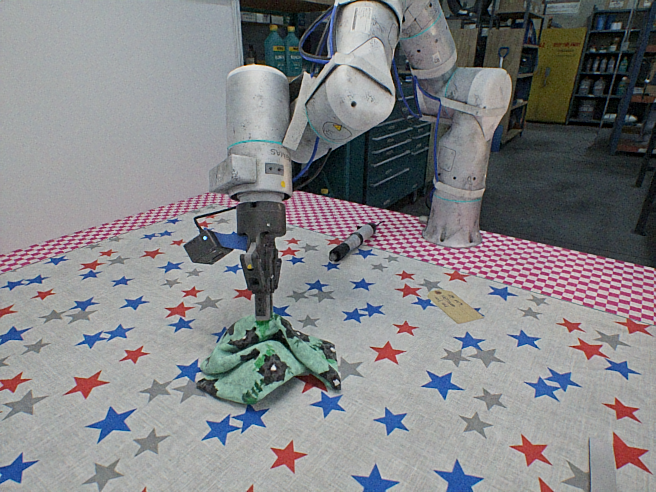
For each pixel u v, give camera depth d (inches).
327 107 22.34
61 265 38.73
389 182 118.88
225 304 32.58
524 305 32.43
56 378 25.07
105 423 21.98
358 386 24.44
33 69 39.32
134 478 19.10
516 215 133.64
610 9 276.29
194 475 19.23
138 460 19.95
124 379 24.98
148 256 40.48
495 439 21.04
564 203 144.63
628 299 33.30
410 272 37.43
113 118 46.46
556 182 169.02
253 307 32.19
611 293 34.15
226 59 56.74
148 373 25.46
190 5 50.55
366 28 22.93
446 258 40.13
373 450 20.45
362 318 30.82
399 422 22.02
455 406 23.03
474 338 28.62
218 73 56.25
